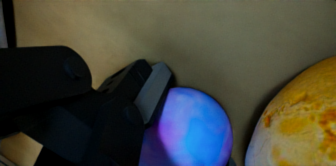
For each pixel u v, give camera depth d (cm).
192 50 12.3
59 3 13.4
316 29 10.2
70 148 8.6
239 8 10.8
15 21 14.9
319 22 10.1
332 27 10.0
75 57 7.7
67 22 13.8
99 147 7.2
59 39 14.5
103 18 13.0
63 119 7.8
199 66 12.6
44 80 6.8
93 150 7.2
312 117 7.5
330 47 10.4
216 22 11.3
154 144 10.8
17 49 6.6
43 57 7.1
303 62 11.0
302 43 10.6
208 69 12.5
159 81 11.3
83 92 7.6
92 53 14.3
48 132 8.1
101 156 6.8
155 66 12.6
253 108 12.7
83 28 13.7
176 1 11.4
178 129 10.7
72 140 8.3
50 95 6.7
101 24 13.2
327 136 7.0
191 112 10.9
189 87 13.3
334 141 6.9
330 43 10.3
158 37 12.5
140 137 8.6
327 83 8.0
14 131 8.1
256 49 11.3
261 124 9.1
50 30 14.4
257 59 11.5
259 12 10.6
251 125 13.2
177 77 13.3
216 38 11.7
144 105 9.8
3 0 14.5
